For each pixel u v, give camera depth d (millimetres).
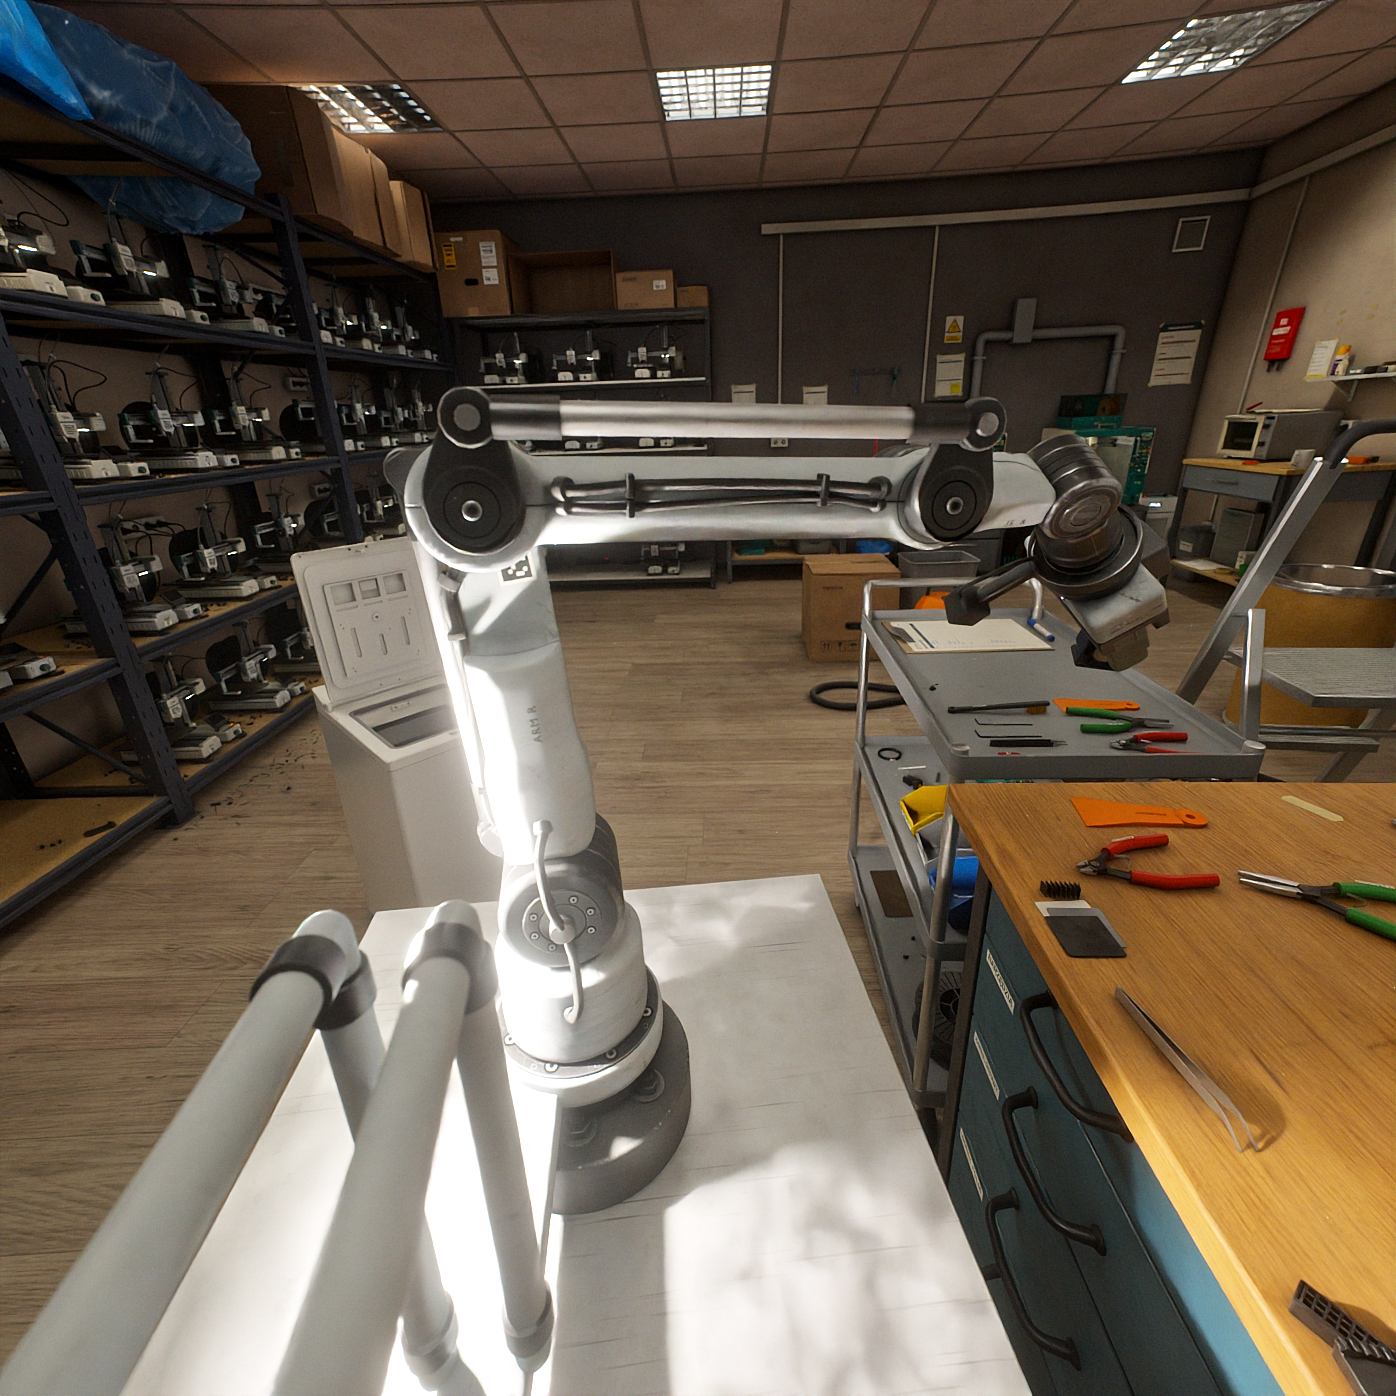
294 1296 429
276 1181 489
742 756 2835
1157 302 5176
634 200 5063
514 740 383
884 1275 424
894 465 381
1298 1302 377
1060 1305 705
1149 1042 525
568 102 3533
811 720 3130
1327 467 1131
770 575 5747
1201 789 849
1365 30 3421
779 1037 580
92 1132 1448
